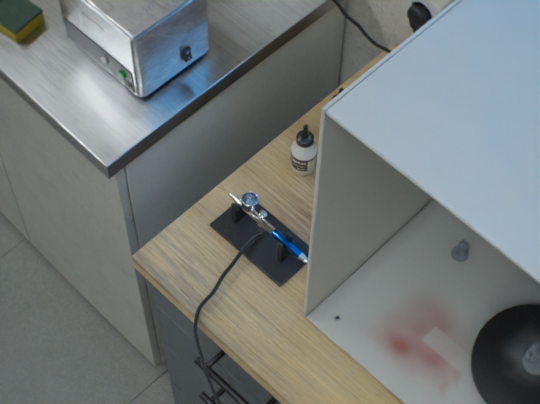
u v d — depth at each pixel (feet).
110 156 5.082
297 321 4.923
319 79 6.331
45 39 5.485
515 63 3.711
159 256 5.092
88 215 6.091
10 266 8.012
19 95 5.403
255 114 5.983
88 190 5.768
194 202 6.109
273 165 5.392
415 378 4.756
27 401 7.413
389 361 4.800
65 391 7.468
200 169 5.900
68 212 6.394
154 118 5.211
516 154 3.493
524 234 3.324
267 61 5.682
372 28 5.979
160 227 5.979
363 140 3.509
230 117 5.775
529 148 3.508
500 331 4.826
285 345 4.855
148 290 6.399
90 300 7.496
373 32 5.997
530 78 3.676
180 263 5.074
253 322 4.915
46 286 7.928
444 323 4.910
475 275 5.051
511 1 3.880
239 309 4.949
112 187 5.405
